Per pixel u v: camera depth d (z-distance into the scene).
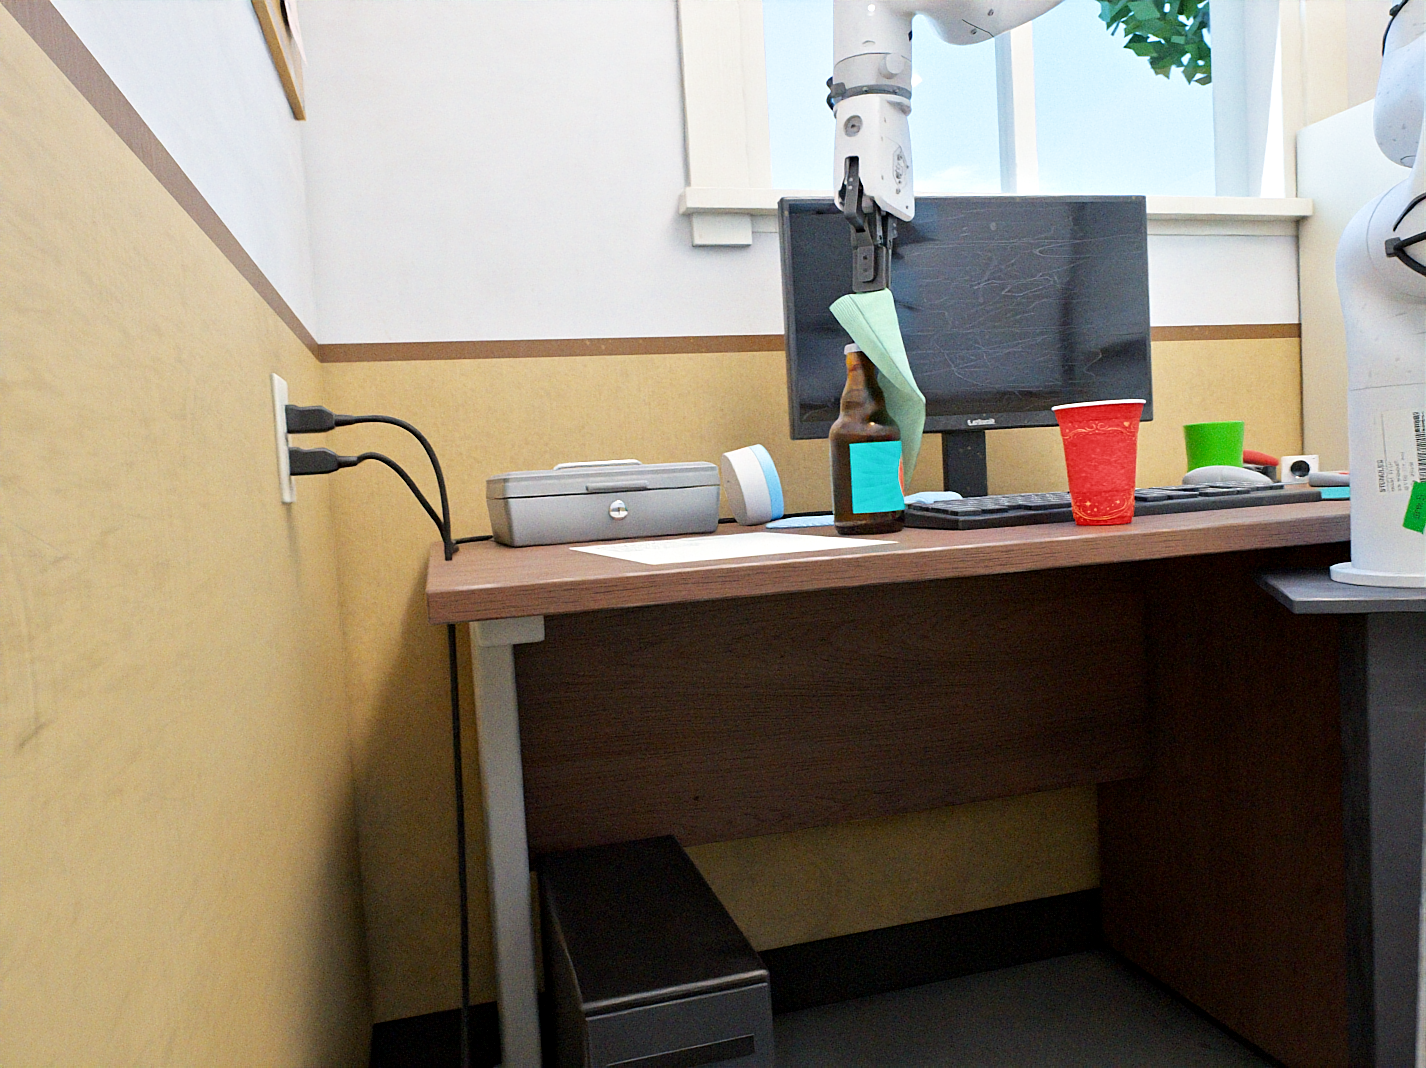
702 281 1.464
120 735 0.421
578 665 1.267
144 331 0.503
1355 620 0.838
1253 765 1.303
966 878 1.615
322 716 1.084
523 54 1.385
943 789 1.409
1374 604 0.750
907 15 0.959
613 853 1.212
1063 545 0.826
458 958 1.409
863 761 1.375
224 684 0.623
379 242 1.346
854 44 0.958
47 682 0.349
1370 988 0.834
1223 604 1.332
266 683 0.766
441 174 1.363
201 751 0.554
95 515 0.410
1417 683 0.796
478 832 1.410
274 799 0.763
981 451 1.430
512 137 1.385
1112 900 1.607
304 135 1.316
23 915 0.316
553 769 1.264
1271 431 1.737
